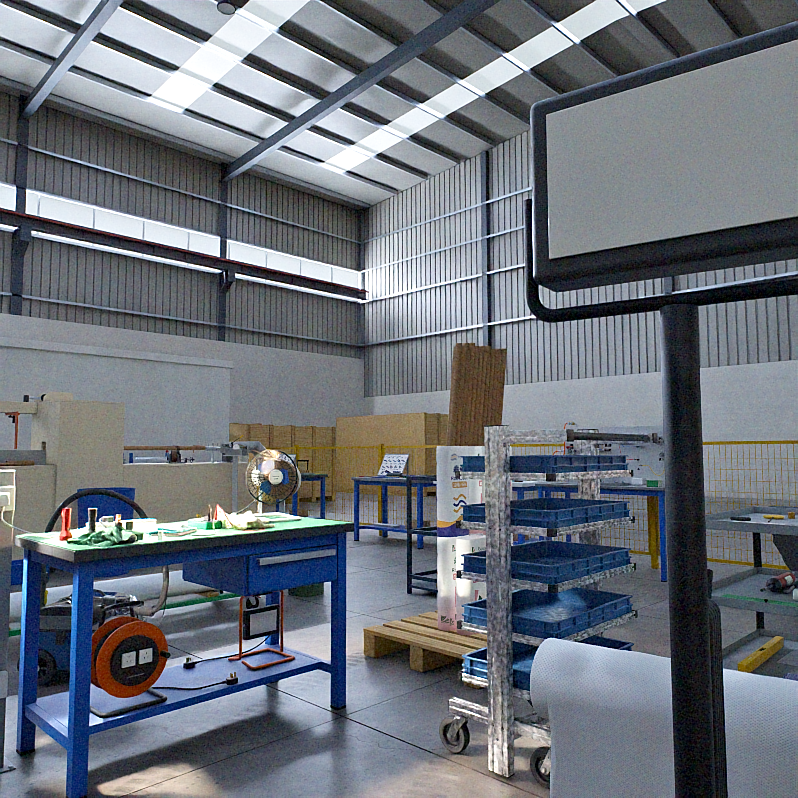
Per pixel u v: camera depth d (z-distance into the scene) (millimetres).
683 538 503
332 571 2976
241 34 16334
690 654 496
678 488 507
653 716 1066
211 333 21967
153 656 2554
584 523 2480
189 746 2601
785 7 15799
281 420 23507
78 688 2208
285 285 24133
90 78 17446
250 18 15613
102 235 19170
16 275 17819
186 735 2703
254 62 17408
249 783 2308
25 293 18106
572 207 557
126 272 20100
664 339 521
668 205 514
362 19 16072
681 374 511
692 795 489
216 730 2750
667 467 516
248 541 2659
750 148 484
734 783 986
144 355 10887
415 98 19442
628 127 535
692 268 529
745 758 975
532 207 583
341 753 2536
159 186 20978
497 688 2359
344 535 3038
